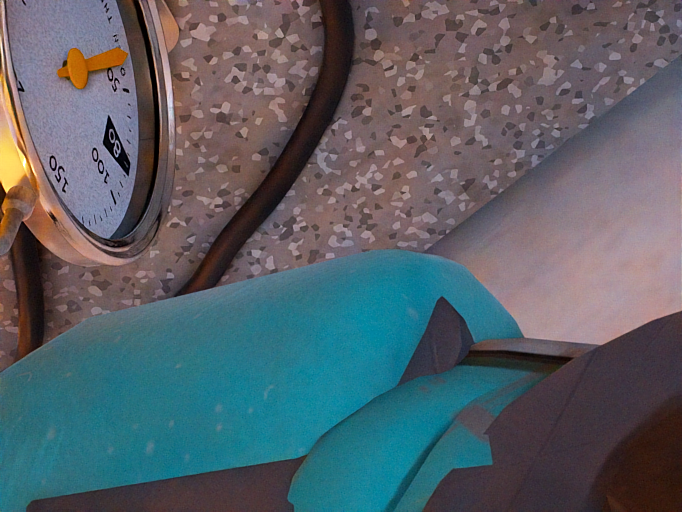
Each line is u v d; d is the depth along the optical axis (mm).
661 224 294
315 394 50
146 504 51
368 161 314
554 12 294
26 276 311
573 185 322
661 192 299
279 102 299
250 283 61
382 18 288
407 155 314
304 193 317
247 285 61
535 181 333
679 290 279
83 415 56
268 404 51
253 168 310
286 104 300
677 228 289
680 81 315
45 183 206
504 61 300
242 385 52
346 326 53
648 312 282
